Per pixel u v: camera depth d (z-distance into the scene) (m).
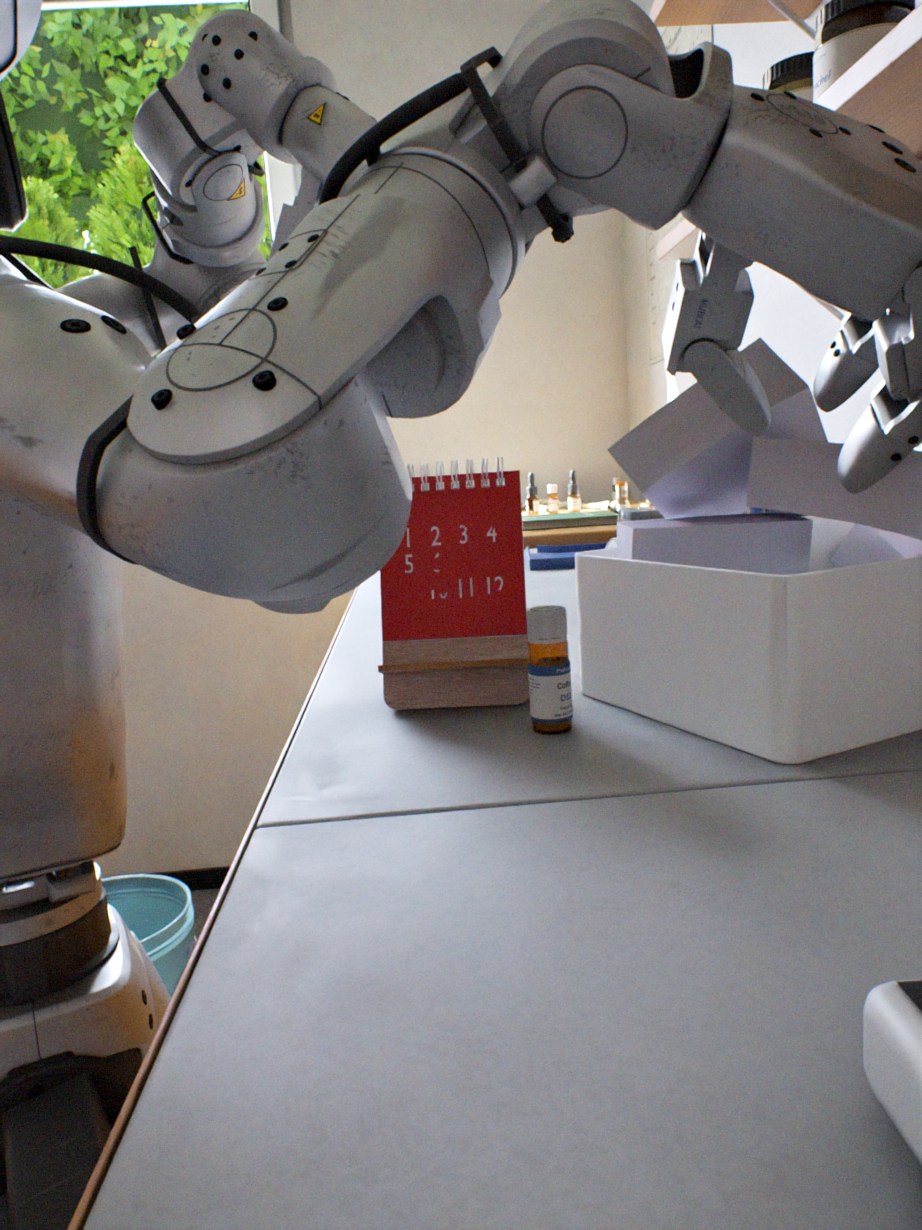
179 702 2.197
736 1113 0.174
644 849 0.294
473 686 0.480
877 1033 0.162
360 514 0.234
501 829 0.318
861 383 0.374
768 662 0.360
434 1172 0.165
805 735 0.360
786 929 0.239
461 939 0.245
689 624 0.401
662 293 1.790
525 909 0.260
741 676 0.375
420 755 0.406
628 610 0.441
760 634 0.362
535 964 0.231
